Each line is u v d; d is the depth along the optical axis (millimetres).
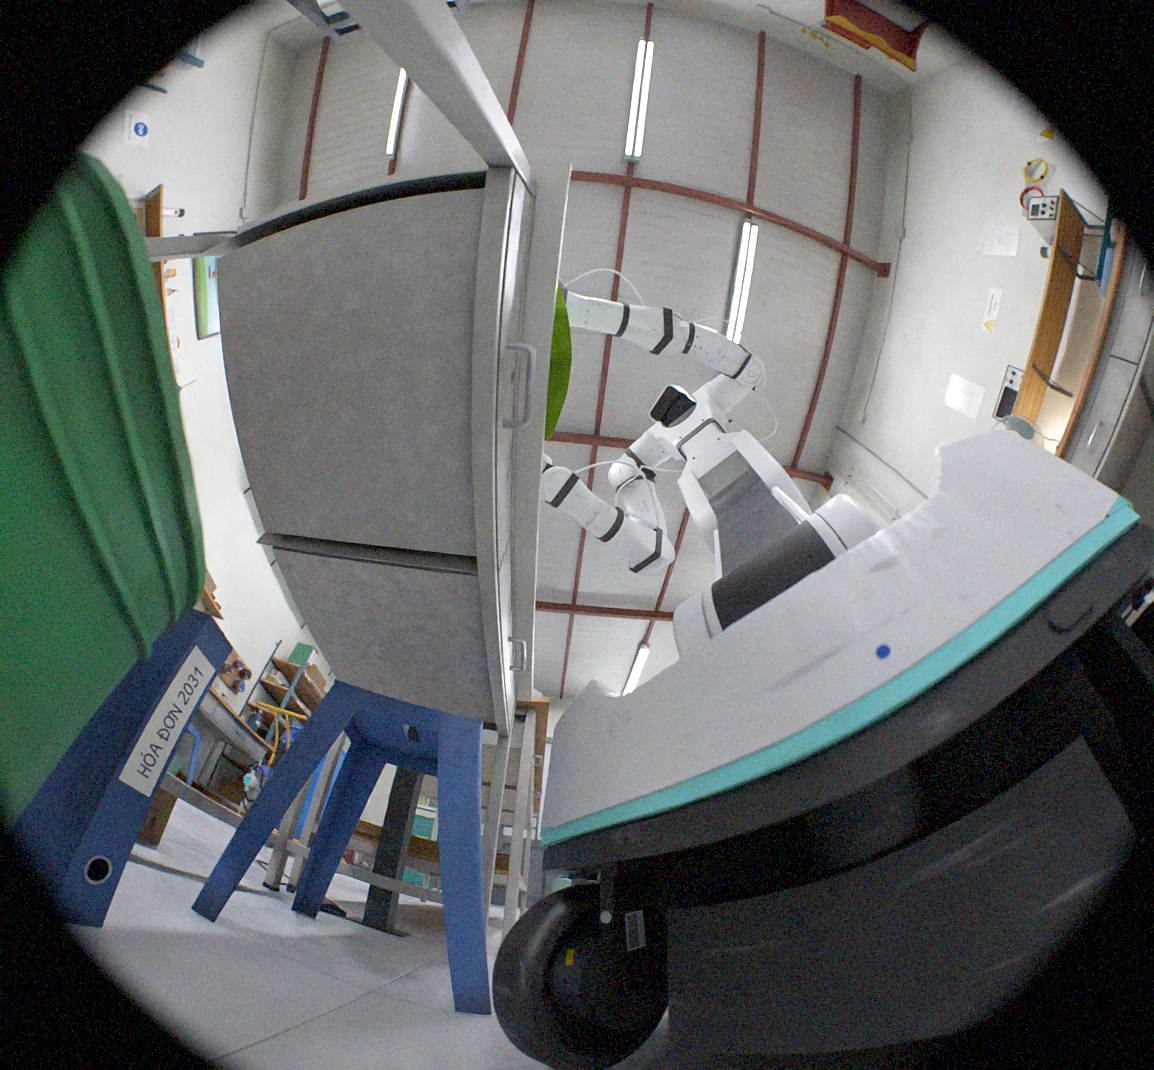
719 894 232
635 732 223
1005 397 848
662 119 1306
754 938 104
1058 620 62
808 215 1626
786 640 174
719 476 775
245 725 1714
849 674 134
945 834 76
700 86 1062
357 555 546
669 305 2242
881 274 1704
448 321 355
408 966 261
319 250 280
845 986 52
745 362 824
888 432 2022
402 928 519
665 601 3888
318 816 699
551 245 395
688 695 205
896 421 1921
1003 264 658
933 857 73
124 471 59
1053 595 71
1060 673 109
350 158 1370
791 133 1190
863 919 76
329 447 444
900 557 148
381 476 472
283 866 442
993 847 52
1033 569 82
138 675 157
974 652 91
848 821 125
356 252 291
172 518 89
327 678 3848
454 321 355
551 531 3415
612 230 1922
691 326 758
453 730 517
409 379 394
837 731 122
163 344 59
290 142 1111
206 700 1411
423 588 593
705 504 696
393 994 157
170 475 82
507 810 1615
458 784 439
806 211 1607
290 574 594
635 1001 123
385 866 569
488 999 179
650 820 171
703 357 806
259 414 405
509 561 655
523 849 3146
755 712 161
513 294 373
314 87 793
